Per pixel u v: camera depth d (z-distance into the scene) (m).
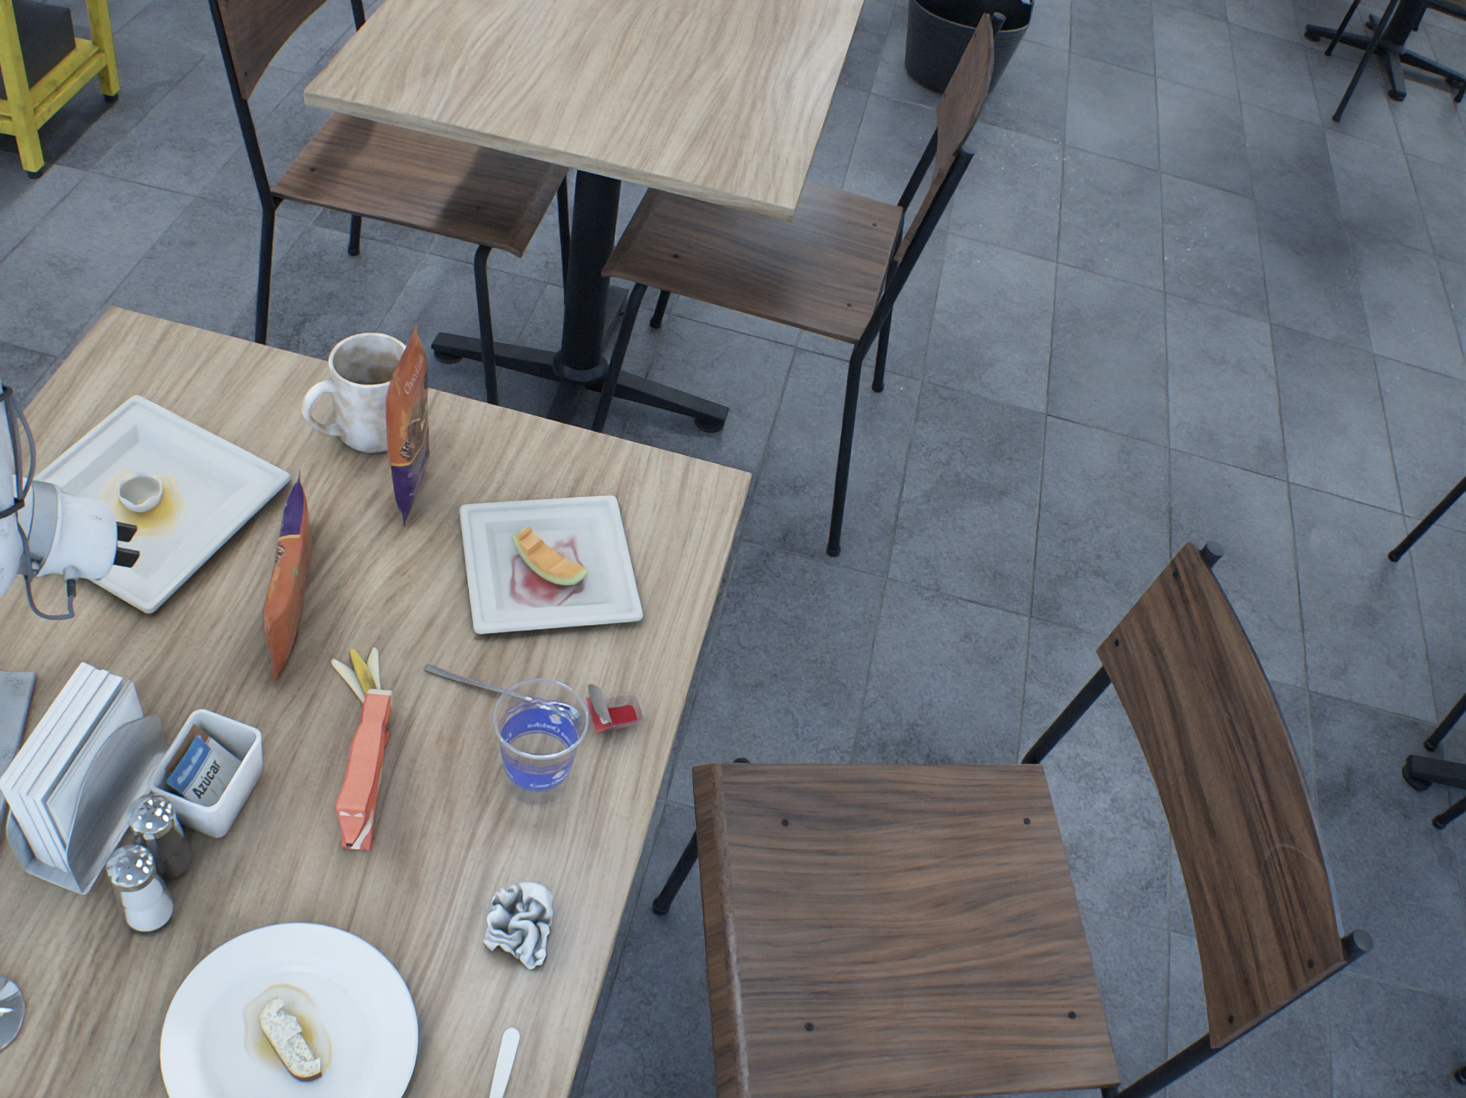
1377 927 2.066
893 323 2.878
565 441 1.442
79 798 0.980
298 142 2.987
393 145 2.267
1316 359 3.055
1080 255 3.168
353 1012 0.999
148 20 3.251
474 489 1.377
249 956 1.004
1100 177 3.423
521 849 1.122
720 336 2.759
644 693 1.246
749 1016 1.366
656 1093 1.735
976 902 1.494
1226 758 1.306
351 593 1.267
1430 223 3.590
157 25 3.240
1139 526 2.587
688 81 1.971
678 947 1.878
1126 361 2.924
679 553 1.364
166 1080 0.927
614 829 1.148
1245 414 2.872
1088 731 2.241
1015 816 1.577
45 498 1.037
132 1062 0.949
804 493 2.502
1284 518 2.671
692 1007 1.822
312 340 2.567
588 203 2.234
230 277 2.651
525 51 1.961
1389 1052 1.921
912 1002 1.403
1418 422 2.965
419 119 1.810
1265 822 1.233
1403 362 3.112
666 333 2.739
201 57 3.167
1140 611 1.449
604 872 1.120
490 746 1.182
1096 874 2.060
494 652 1.249
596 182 2.201
